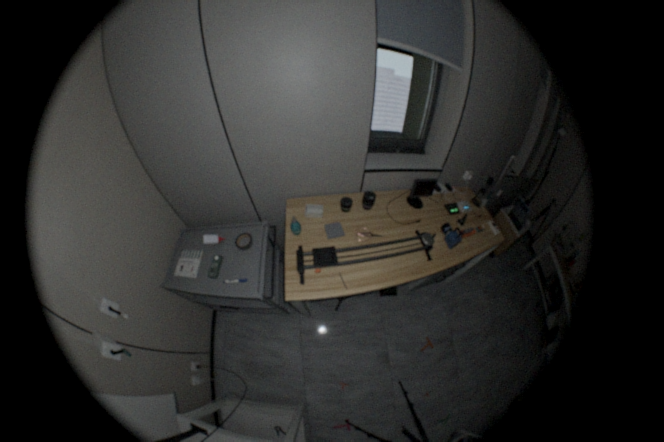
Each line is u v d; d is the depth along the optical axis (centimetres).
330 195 99.4
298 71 48.8
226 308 114.9
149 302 57.0
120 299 36.1
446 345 84.5
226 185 88.7
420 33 32.3
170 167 72.2
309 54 43.4
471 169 88.1
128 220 54.1
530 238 121.3
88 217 25.3
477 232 70.3
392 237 76.4
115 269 38.9
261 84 51.2
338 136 72.9
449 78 53.7
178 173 76.5
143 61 23.2
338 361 97.6
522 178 92.6
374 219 84.9
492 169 86.4
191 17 18.2
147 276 62.1
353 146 77.3
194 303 101.4
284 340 112.9
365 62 45.6
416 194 81.7
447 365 69.0
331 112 63.6
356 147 77.8
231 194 94.4
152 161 65.7
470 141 69.7
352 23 32.0
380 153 100.6
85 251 21.1
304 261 67.3
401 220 83.0
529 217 127.9
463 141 70.6
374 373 85.1
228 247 87.1
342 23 32.4
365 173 90.8
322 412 62.8
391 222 82.7
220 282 72.5
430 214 84.1
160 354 45.3
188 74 39.3
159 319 59.5
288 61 45.1
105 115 25.8
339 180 93.7
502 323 67.8
